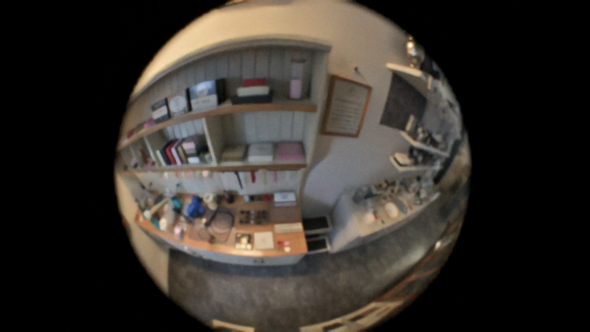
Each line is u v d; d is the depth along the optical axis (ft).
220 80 1.390
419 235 4.980
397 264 3.966
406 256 4.160
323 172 3.528
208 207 3.188
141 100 0.977
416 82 1.270
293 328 1.886
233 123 2.222
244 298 3.068
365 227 3.177
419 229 5.343
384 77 1.765
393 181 4.208
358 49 1.401
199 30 0.682
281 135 2.567
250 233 2.781
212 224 2.828
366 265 4.386
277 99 1.763
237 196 3.645
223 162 2.186
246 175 3.183
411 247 4.509
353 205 3.779
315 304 3.116
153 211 1.802
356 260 4.678
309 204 4.584
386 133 2.822
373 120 2.541
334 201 4.712
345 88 2.004
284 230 3.014
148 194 2.594
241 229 2.899
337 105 2.254
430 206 6.766
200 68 1.301
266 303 3.060
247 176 3.211
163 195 2.948
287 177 3.036
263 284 3.774
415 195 4.000
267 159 2.286
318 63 1.361
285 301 3.232
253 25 1.000
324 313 2.689
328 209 5.095
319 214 5.292
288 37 0.892
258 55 1.437
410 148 3.295
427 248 3.935
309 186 3.865
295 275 4.241
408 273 3.212
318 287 3.788
